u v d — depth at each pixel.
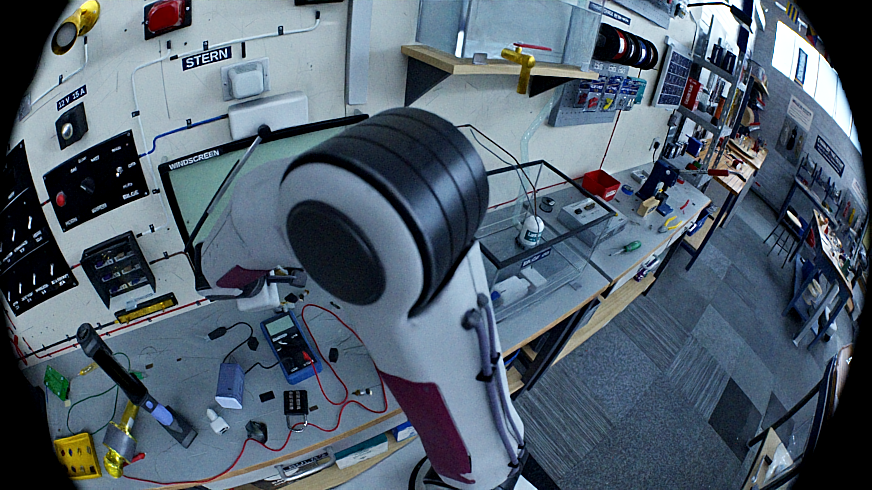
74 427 0.359
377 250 0.150
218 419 0.533
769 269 2.637
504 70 0.600
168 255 0.621
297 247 0.174
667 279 2.326
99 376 0.510
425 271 0.159
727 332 1.930
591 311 1.610
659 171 1.330
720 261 2.605
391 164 0.148
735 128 3.010
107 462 0.319
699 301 2.167
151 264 0.603
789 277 2.583
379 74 0.674
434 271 0.158
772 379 1.545
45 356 0.424
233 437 0.534
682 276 2.372
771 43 2.918
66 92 0.278
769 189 4.107
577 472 1.255
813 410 1.152
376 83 0.684
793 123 3.171
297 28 0.518
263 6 0.453
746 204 3.853
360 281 0.163
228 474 0.475
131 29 0.318
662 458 1.261
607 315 1.776
